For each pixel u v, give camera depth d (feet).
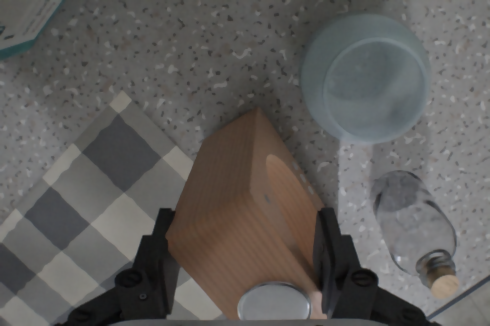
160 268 0.518
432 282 0.651
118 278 0.496
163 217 0.595
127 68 0.862
